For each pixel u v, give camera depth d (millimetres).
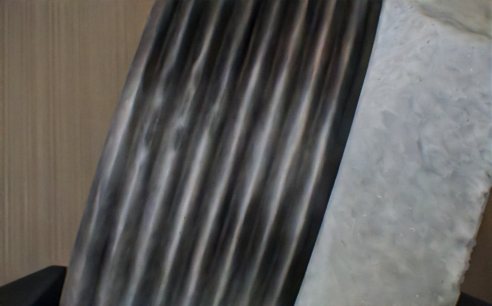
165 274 113
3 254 159
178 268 114
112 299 116
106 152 112
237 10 118
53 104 161
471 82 110
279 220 112
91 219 113
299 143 112
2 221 160
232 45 114
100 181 112
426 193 110
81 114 161
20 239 160
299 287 113
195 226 113
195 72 113
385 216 110
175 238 112
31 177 160
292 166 112
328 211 110
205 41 114
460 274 110
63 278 141
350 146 111
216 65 115
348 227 109
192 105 112
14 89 161
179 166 112
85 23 162
